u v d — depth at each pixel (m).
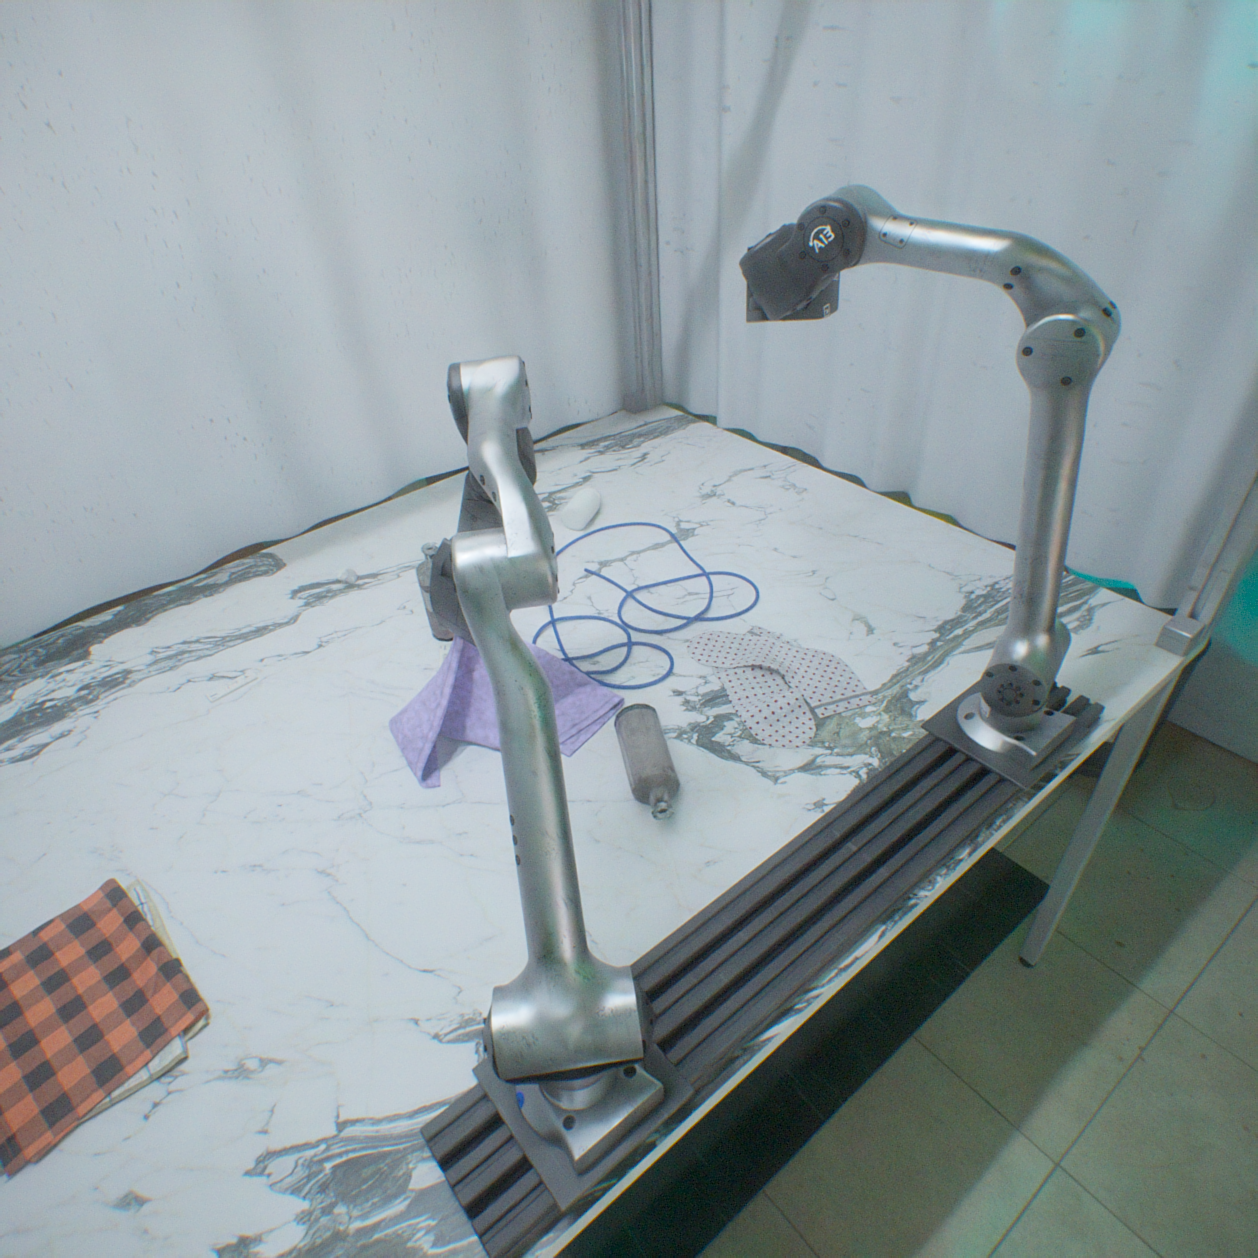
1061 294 0.687
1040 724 0.922
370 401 1.480
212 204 1.191
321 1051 0.748
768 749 1.003
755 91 1.339
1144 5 0.898
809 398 1.542
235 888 0.896
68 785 1.036
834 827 0.869
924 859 0.830
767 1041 0.728
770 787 0.956
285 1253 0.629
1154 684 1.044
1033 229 1.083
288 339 1.342
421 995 0.784
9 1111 0.714
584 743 1.032
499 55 1.339
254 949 0.835
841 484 1.503
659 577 1.309
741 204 1.453
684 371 1.771
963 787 0.921
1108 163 0.987
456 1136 0.657
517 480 0.620
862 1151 1.410
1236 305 0.962
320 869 0.908
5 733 1.123
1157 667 1.068
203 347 1.269
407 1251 0.624
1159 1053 1.503
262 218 1.237
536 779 0.603
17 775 1.057
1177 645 1.077
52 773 1.055
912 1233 1.316
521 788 0.604
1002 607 1.189
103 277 1.156
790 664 1.113
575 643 1.192
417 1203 0.648
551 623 1.221
